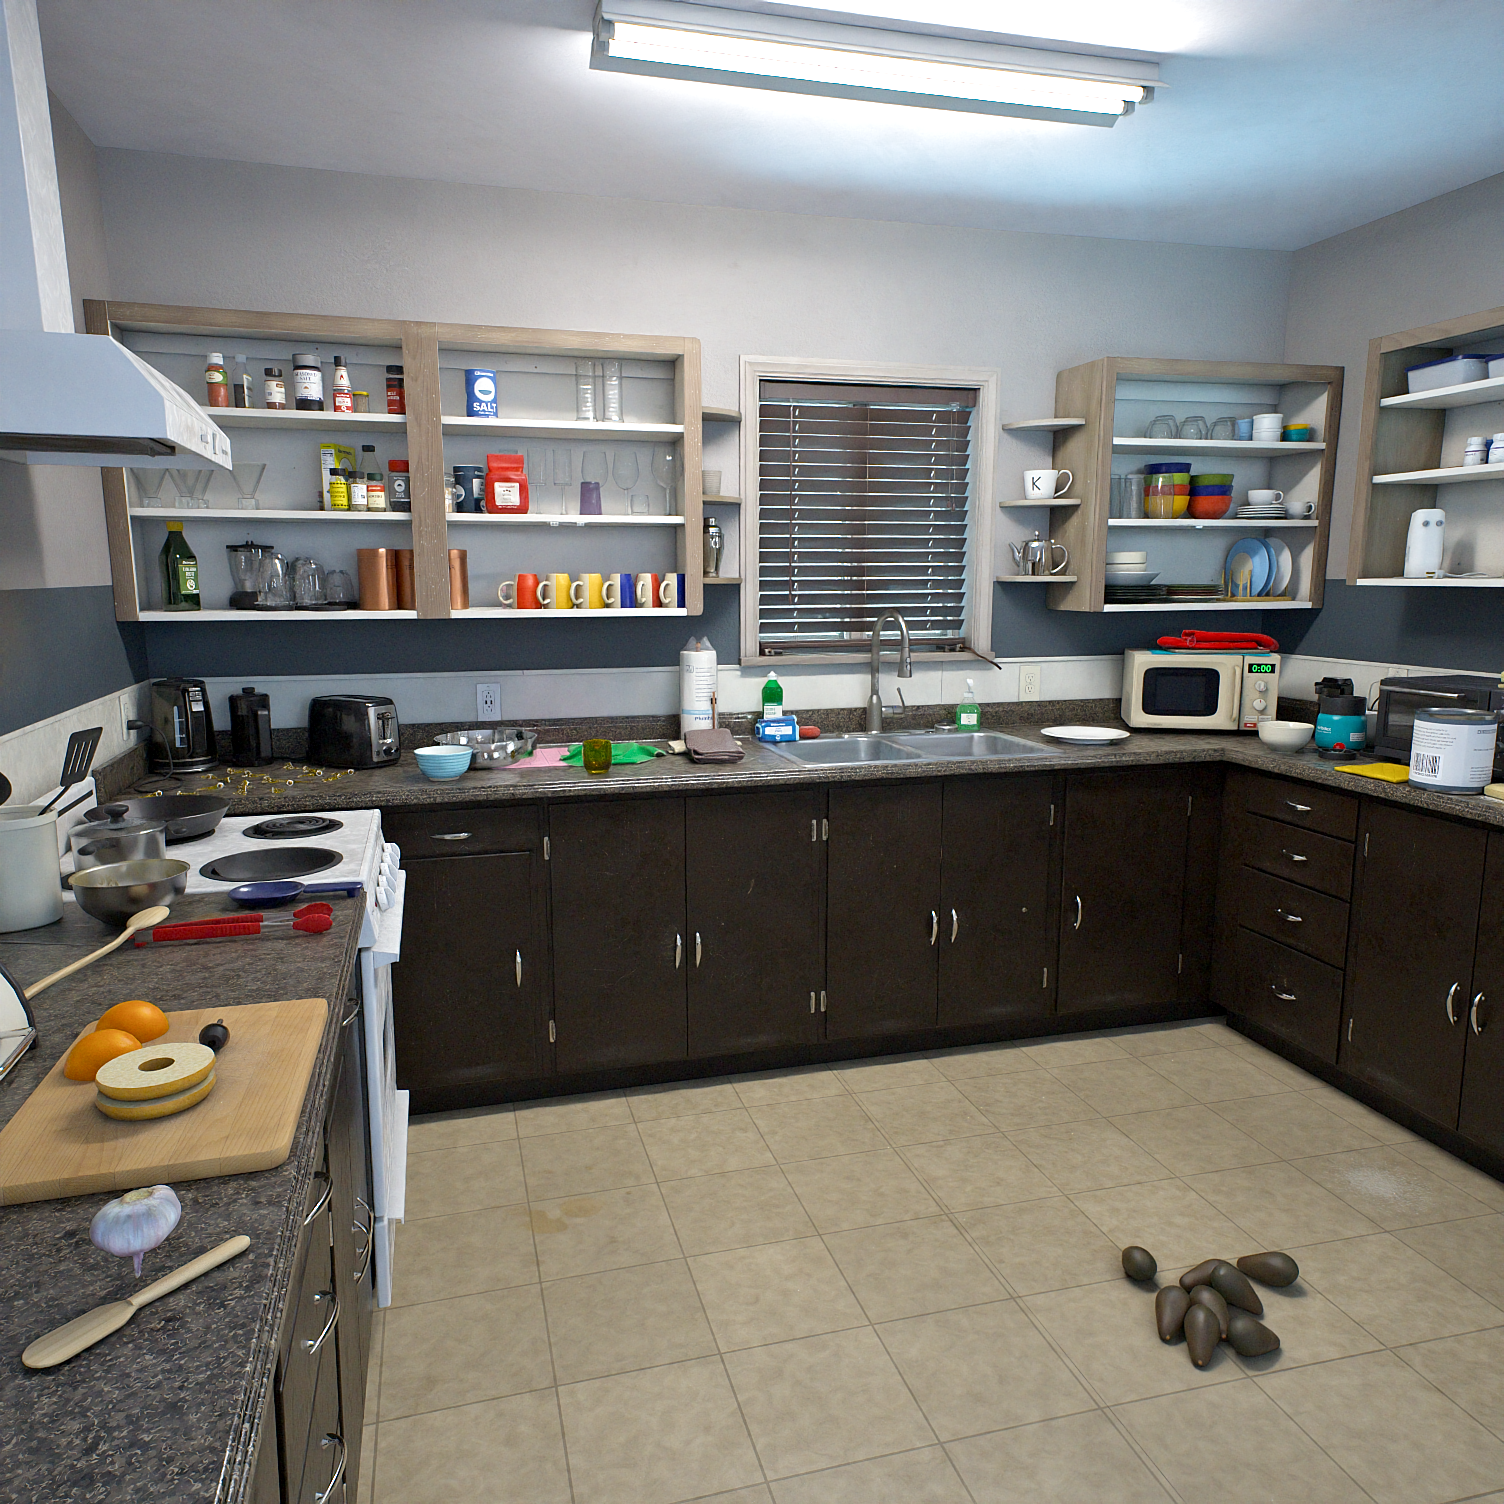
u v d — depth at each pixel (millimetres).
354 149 2944
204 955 1597
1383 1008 2919
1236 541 4037
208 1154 1019
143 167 2981
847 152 2955
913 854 3218
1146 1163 2784
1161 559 3968
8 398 1730
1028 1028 3509
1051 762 3266
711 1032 3137
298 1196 1004
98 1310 829
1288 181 3218
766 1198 2625
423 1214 2569
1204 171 3125
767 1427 1936
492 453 3313
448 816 2849
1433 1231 2516
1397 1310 2251
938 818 3221
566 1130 2944
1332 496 3788
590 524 3327
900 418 3694
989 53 2357
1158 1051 3425
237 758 3116
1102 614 3948
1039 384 3747
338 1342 1489
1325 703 3362
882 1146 2860
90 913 1705
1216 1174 2737
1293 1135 2927
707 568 3432
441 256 3201
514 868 2915
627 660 3525
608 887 2991
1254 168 3109
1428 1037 2793
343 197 3113
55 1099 1128
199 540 3145
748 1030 3167
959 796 3228
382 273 3168
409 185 3152
